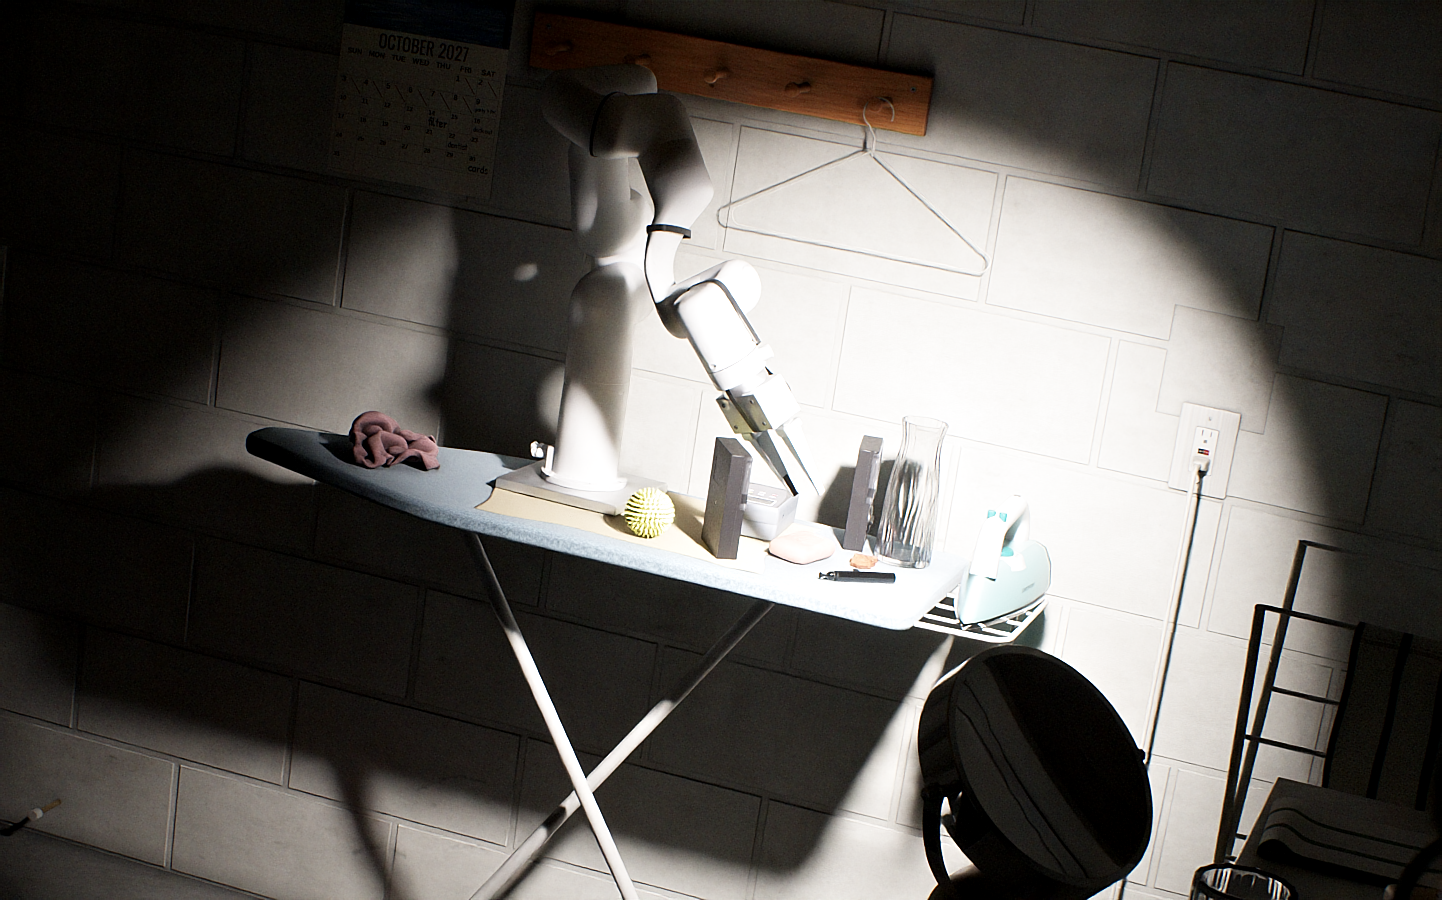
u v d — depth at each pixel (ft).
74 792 16.064
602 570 14.627
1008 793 6.738
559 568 14.708
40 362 15.513
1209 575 13.546
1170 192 13.192
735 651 14.473
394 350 14.756
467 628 14.969
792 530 13.537
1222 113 13.025
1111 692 13.837
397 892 15.473
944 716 6.728
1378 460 13.141
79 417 15.504
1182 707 13.729
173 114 14.895
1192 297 13.268
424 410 14.773
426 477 13.567
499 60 14.197
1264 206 13.054
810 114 13.655
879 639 14.192
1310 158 12.930
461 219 14.462
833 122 13.680
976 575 12.629
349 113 14.544
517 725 14.994
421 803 15.298
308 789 15.522
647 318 14.237
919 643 14.124
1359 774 11.152
